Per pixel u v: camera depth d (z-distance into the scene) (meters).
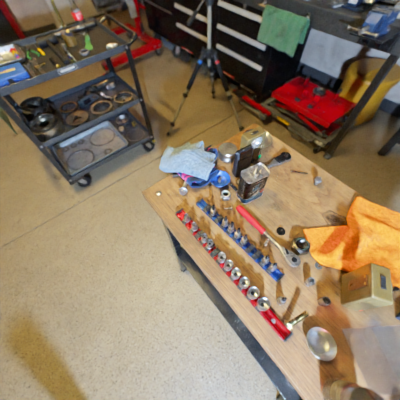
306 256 0.584
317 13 1.358
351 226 0.583
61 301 1.371
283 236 0.617
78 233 1.611
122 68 2.796
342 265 0.547
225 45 2.087
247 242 0.603
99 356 1.212
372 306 0.455
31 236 1.618
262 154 0.780
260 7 1.603
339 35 1.329
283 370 0.465
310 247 0.590
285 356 0.475
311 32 2.239
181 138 2.074
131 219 1.649
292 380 0.455
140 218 1.649
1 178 1.929
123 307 1.333
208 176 0.710
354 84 1.787
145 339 1.240
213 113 2.240
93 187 1.826
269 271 0.557
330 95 1.865
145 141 1.845
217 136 2.063
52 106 1.535
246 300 0.536
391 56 1.227
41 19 3.252
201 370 1.155
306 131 1.860
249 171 0.611
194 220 0.658
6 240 1.613
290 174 0.728
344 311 0.514
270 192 0.695
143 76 2.674
